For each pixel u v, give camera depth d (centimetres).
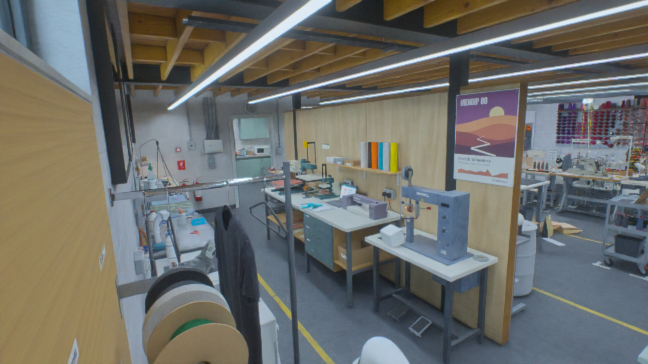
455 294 286.4
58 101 37.0
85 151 50.9
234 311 119.5
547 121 774.4
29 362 20.0
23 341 19.5
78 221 39.3
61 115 37.6
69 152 39.3
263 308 169.4
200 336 41.9
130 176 265.7
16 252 20.3
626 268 373.9
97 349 40.2
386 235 269.9
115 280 66.0
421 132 299.3
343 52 310.4
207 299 53.2
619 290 327.2
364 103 368.3
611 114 652.4
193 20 170.1
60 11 80.6
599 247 437.1
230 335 44.1
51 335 24.6
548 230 477.6
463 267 228.4
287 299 333.1
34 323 21.6
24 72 26.3
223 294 139.1
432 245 266.1
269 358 161.1
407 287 323.2
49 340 24.0
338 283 363.4
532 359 237.7
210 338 42.6
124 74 404.9
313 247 366.3
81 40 83.5
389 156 329.1
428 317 273.2
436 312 301.5
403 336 269.1
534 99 720.5
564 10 134.3
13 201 20.9
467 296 275.4
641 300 307.8
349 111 395.9
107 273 56.9
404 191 269.2
